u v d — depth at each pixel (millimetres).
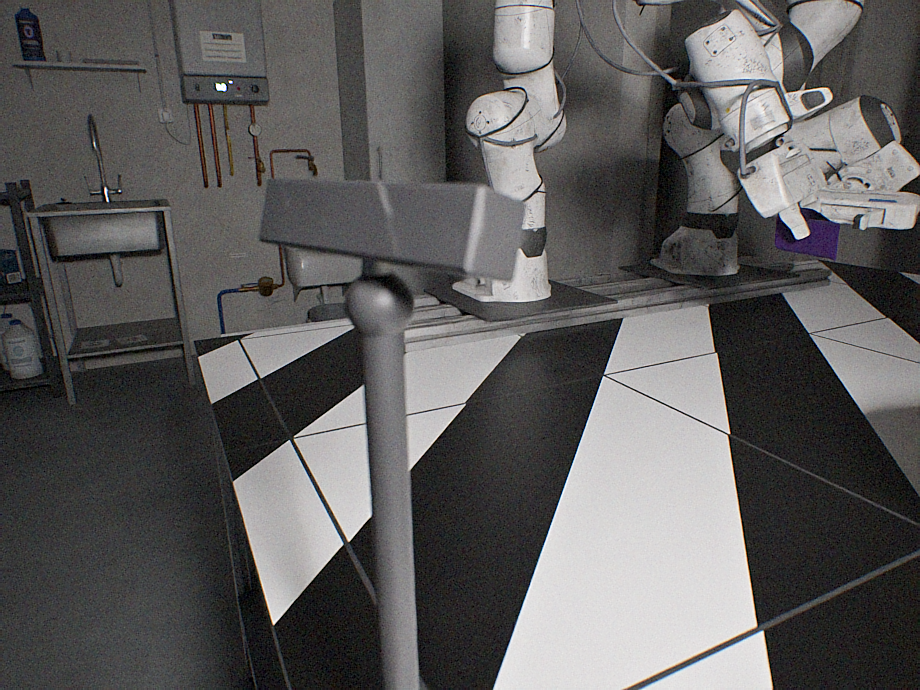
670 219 3687
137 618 1552
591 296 1264
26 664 1416
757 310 1322
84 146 3120
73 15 2966
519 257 1212
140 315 3433
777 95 817
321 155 3631
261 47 3082
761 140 836
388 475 264
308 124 3555
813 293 1467
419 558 531
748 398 860
